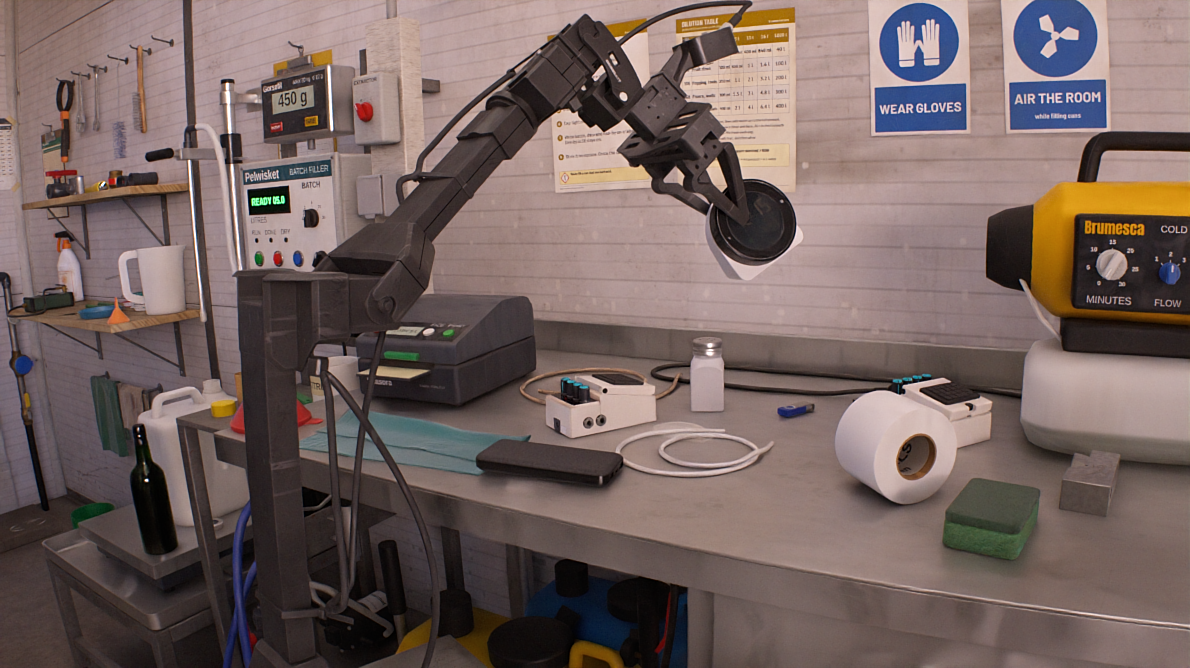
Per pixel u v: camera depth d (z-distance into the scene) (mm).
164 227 2189
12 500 2772
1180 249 681
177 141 2095
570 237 1461
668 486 784
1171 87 922
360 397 1178
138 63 2082
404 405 1125
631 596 1276
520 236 1519
